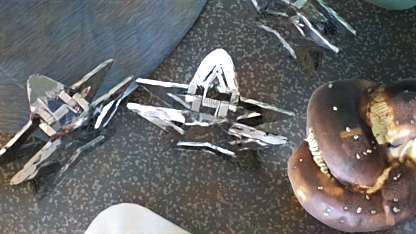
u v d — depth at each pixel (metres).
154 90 0.432
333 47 0.438
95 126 0.436
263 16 0.496
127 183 0.459
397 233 0.449
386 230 0.450
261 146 0.423
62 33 0.492
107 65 0.432
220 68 0.410
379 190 0.431
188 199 0.456
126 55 0.482
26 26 0.496
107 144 0.469
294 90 0.487
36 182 0.449
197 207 0.454
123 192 0.457
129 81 0.428
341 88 0.452
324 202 0.431
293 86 0.488
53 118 0.407
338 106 0.444
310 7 0.513
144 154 0.467
